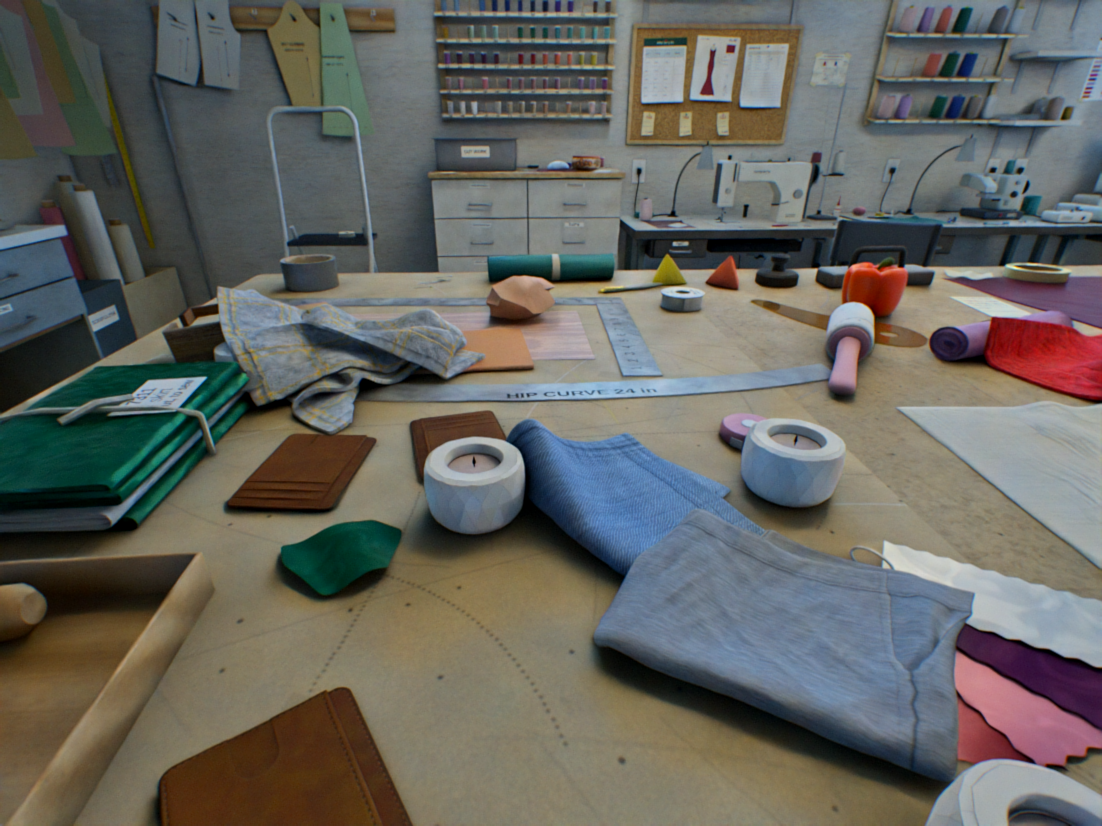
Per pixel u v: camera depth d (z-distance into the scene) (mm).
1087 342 724
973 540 383
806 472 396
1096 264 3451
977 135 3083
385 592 339
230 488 440
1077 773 243
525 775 242
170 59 2714
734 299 953
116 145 2905
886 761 247
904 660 280
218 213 3077
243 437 515
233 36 2673
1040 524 399
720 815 228
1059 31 2876
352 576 338
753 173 2731
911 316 863
